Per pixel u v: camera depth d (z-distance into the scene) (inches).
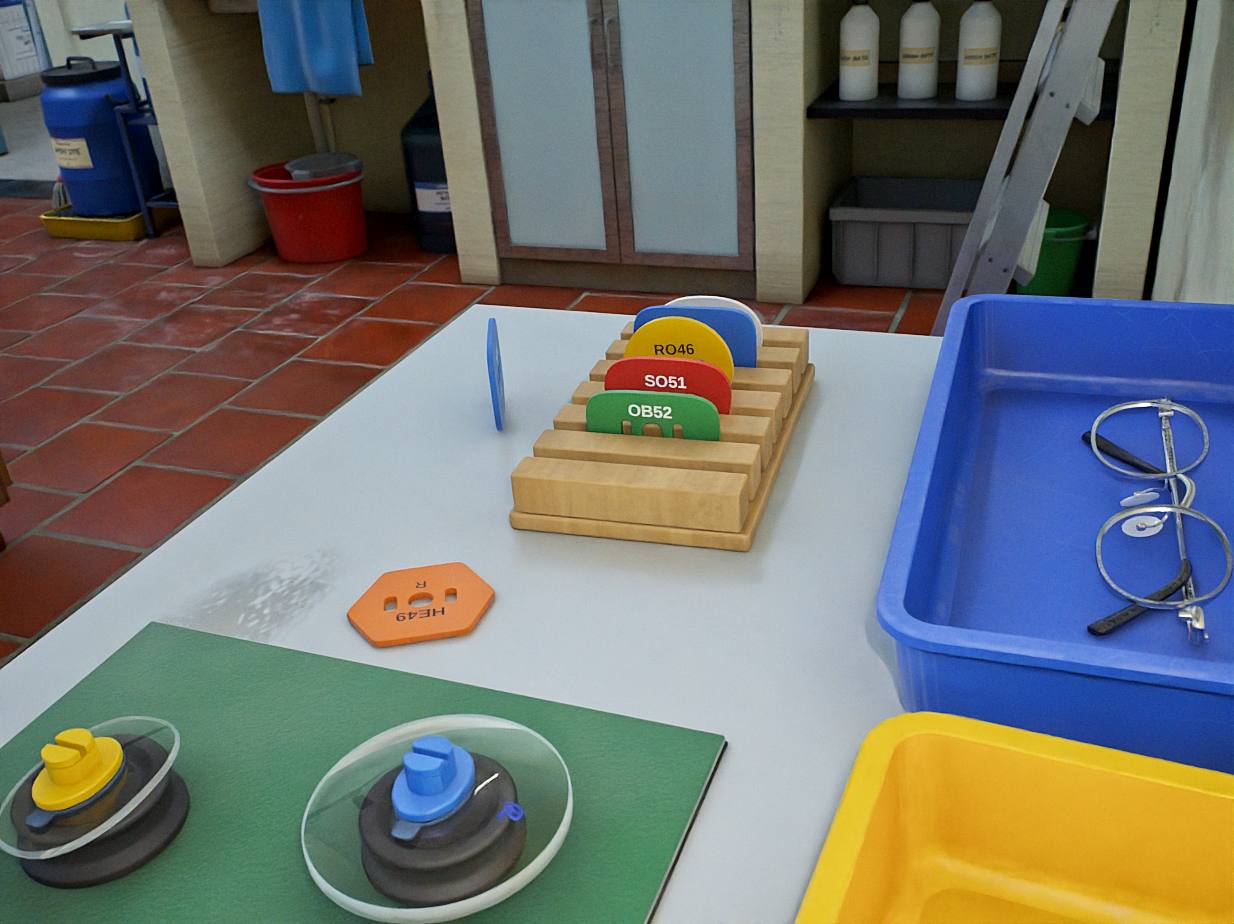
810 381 20.12
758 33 100.14
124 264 138.74
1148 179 94.45
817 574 15.29
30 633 71.43
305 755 12.68
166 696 13.78
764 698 13.19
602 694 13.46
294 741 12.90
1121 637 13.43
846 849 9.15
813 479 17.51
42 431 97.74
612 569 15.75
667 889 10.90
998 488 16.57
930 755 10.37
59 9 153.74
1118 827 9.88
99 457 92.53
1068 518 15.74
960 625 13.85
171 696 13.77
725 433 17.06
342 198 130.41
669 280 115.10
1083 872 10.19
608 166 111.08
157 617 15.54
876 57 102.32
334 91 114.35
